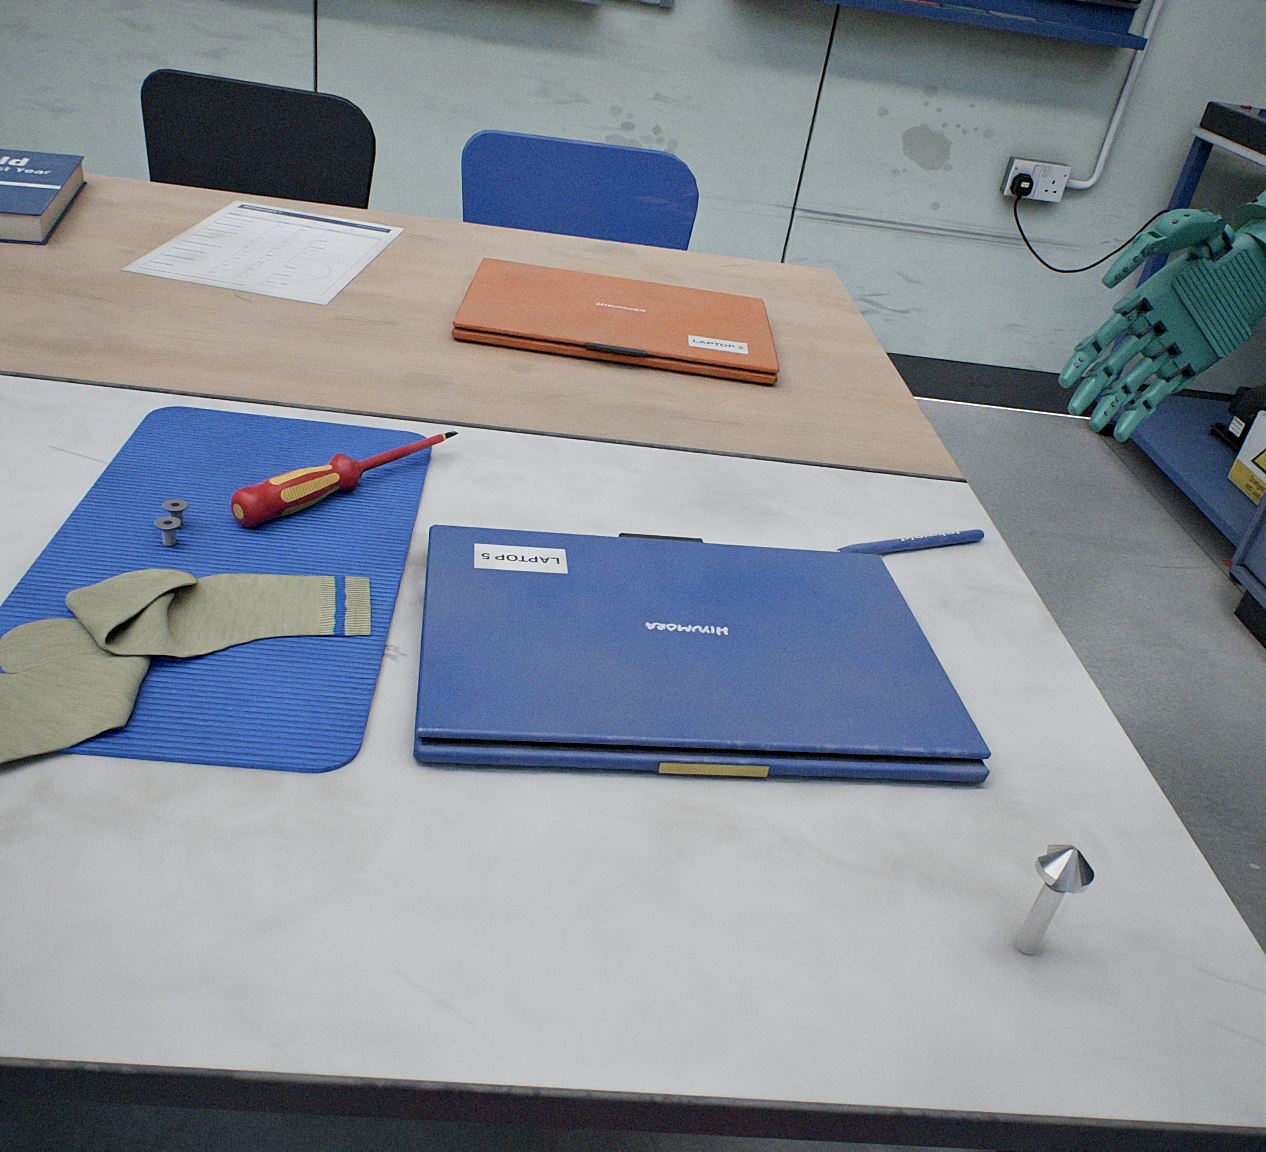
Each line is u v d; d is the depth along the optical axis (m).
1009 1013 0.507
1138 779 0.663
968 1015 0.503
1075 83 2.730
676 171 1.723
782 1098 0.456
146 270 1.140
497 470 0.881
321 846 0.535
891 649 0.704
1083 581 2.394
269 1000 0.462
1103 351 0.804
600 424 0.979
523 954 0.498
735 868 0.559
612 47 2.660
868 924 0.540
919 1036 0.490
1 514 0.735
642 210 1.743
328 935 0.492
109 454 0.819
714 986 0.498
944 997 0.510
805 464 0.973
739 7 2.621
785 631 0.705
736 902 0.540
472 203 1.714
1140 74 2.723
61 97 2.685
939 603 0.802
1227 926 0.571
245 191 1.794
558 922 0.516
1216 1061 0.500
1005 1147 0.473
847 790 0.619
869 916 0.544
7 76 2.657
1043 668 0.749
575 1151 1.187
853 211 2.881
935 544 0.867
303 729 0.596
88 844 0.517
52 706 0.580
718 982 0.500
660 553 0.765
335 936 0.493
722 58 2.679
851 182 2.842
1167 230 0.762
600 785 0.596
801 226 2.898
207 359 0.981
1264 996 0.536
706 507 0.876
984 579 0.840
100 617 0.622
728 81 2.707
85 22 2.600
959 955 0.531
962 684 0.720
